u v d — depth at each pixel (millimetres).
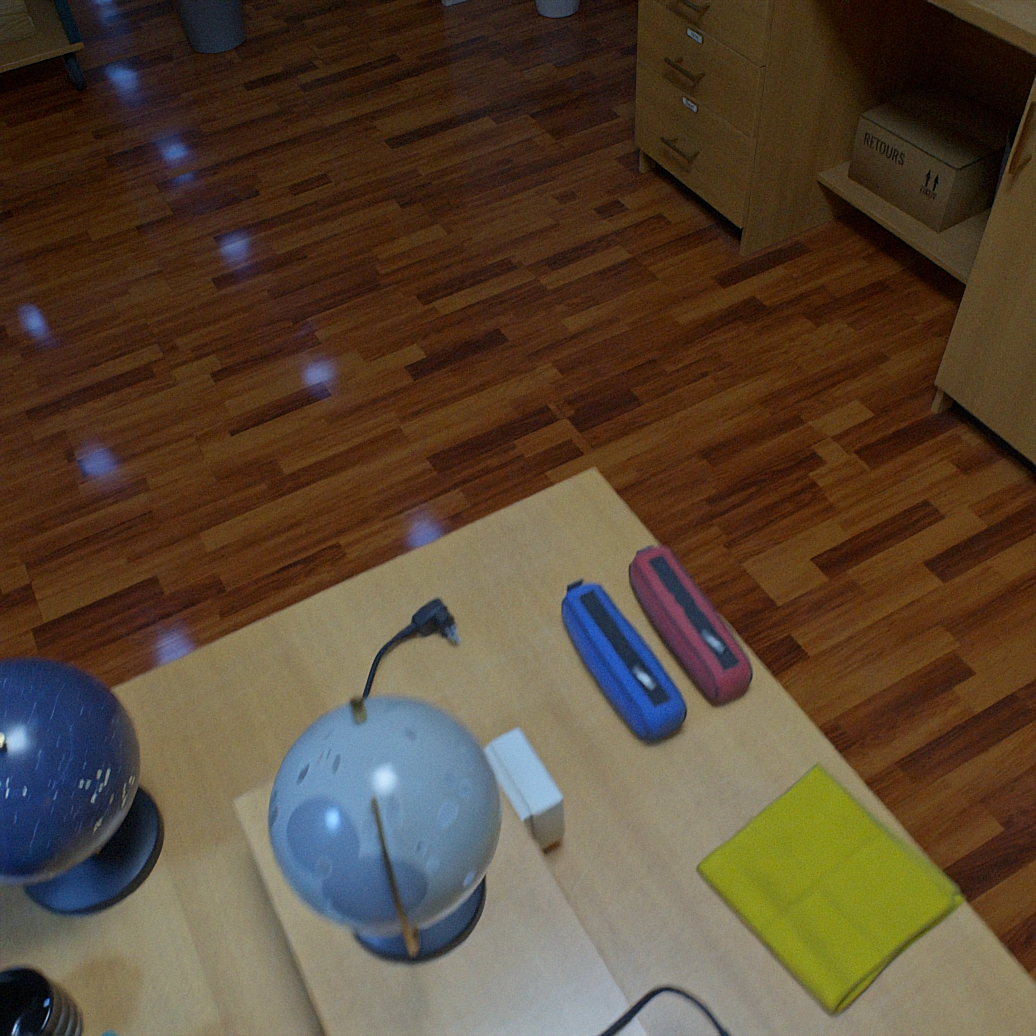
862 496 2344
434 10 4009
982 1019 923
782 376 2606
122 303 2975
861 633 2118
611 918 1001
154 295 2988
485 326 2804
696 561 2260
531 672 1180
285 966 993
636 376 2641
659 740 1116
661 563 1196
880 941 959
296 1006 969
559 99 3527
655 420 2538
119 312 2949
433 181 3263
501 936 869
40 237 3212
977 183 2586
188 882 1051
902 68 2731
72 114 3685
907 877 995
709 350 2685
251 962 997
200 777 1125
